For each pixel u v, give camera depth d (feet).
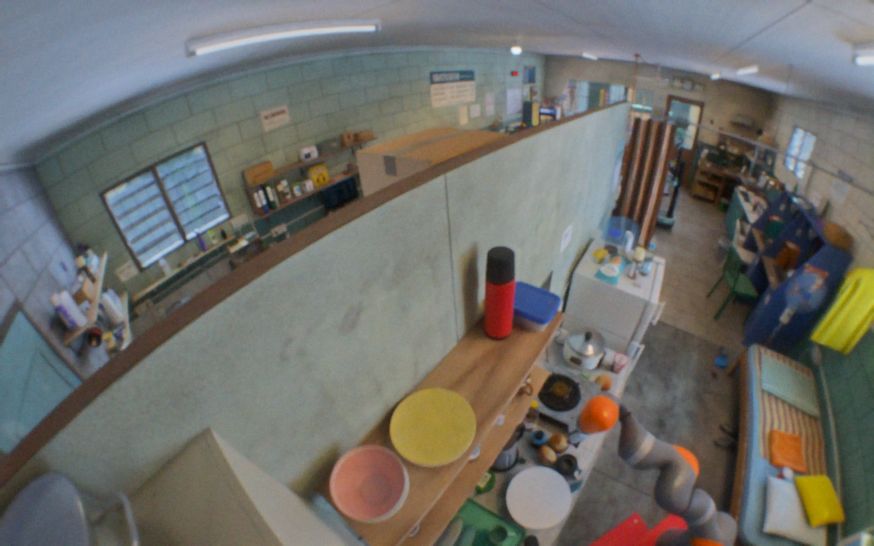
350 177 11.386
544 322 2.675
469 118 16.373
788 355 7.122
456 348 2.761
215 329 1.006
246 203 8.665
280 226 9.874
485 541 3.432
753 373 5.920
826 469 3.420
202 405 1.019
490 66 16.006
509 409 3.281
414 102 12.786
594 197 5.853
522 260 3.461
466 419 2.156
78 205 4.366
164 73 3.755
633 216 8.554
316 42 6.419
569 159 3.736
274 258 1.200
